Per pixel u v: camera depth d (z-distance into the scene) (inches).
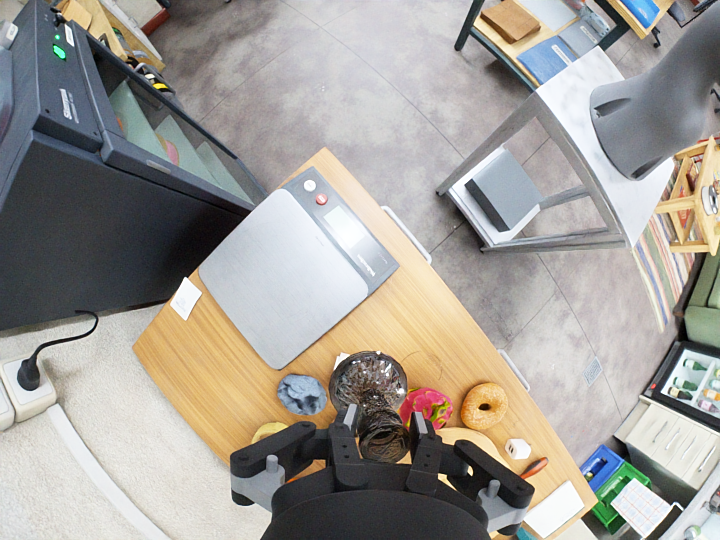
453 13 49.59
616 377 48.66
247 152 50.57
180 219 17.78
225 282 15.01
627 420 47.67
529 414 16.36
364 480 3.22
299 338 14.91
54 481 5.67
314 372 16.69
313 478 3.53
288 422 16.74
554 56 39.97
